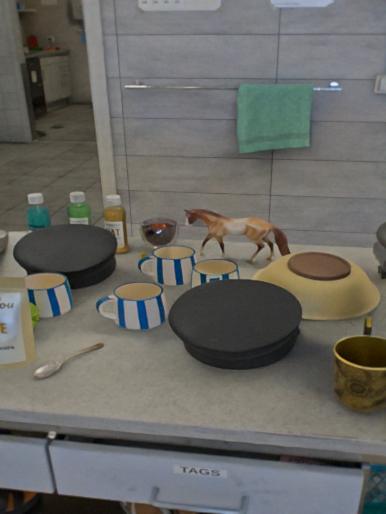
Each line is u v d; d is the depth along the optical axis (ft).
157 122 8.471
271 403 2.872
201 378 3.074
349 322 3.618
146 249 4.767
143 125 8.524
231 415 2.789
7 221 12.416
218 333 3.051
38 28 27.278
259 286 3.368
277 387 2.995
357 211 8.716
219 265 4.033
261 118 7.935
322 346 3.360
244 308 3.197
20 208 13.246
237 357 3.017
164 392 2.962
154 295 3.708
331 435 2.651
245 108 7.835
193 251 4.154
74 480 3.107
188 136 8.510
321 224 8.906
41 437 3.530
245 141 8.085
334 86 7.807
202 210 4.340
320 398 2.907
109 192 9.110
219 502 3.027
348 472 2.816
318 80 7.856
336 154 8.328
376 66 7.662
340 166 8.408
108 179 9.000
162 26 7.796
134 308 3.458
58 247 4.092
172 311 3.249
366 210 8.688
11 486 3.211
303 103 7.738
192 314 3.193
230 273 3.797
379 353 2.860
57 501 4.370
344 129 8.134
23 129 19.825
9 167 16.831
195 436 2.760
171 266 4.031
